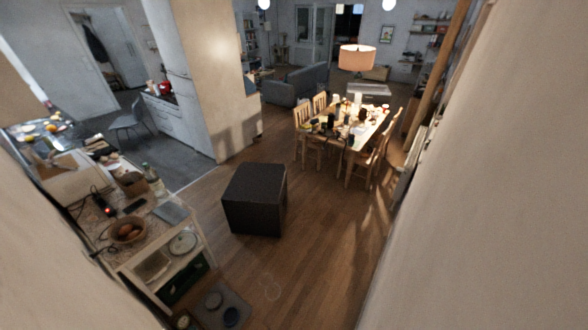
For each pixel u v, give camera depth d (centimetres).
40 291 44.2
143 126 442.5
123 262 122.5
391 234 209.4
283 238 232.0
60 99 424.5
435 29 593.8
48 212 115.5
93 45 559.4
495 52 68.2
